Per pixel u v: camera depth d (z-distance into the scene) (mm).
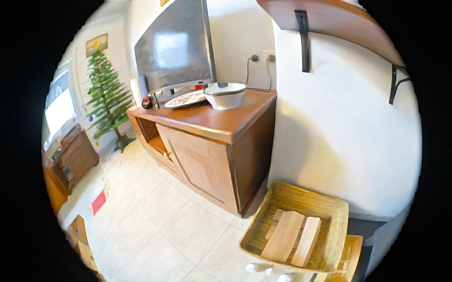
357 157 259
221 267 343
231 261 370
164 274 265
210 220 567
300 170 445
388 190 155
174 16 277
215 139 283
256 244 429
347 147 275
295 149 410
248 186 492
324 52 181
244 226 525
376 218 214
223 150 272
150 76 630
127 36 854
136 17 542
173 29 331
